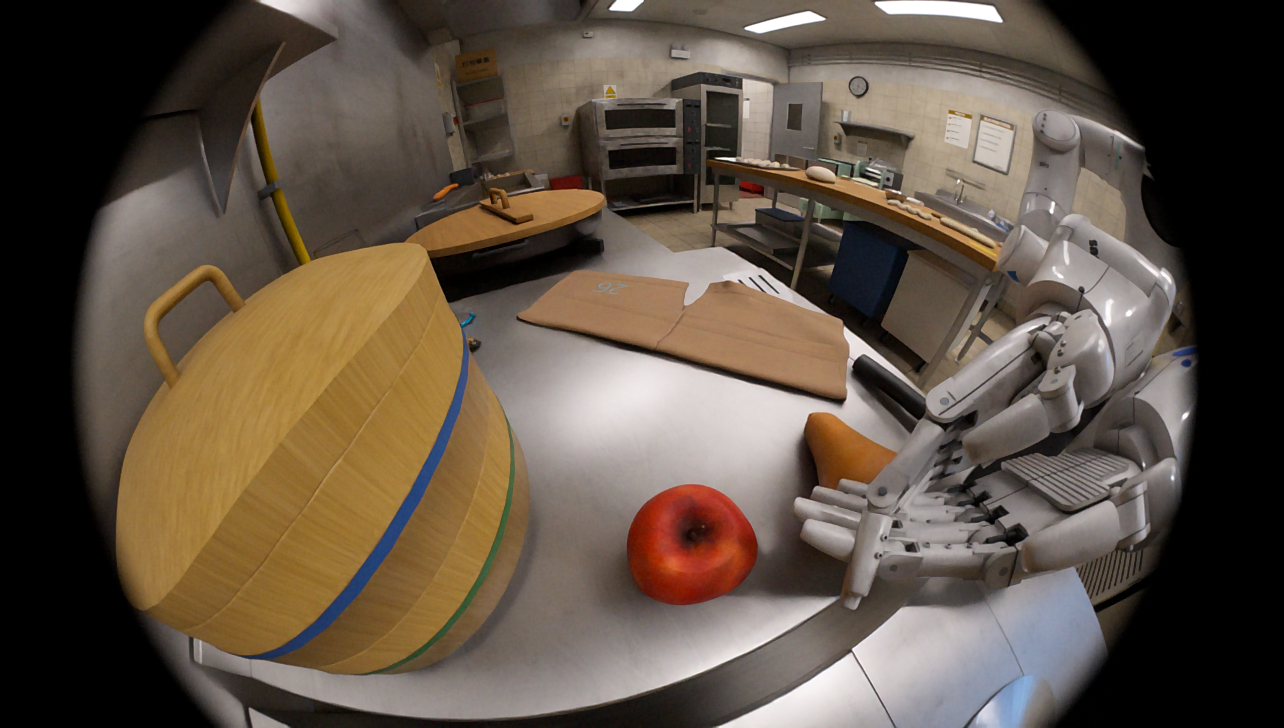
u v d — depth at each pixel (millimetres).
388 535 77
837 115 2837
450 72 1551
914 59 1364
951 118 1491
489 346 361
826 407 260
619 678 120
